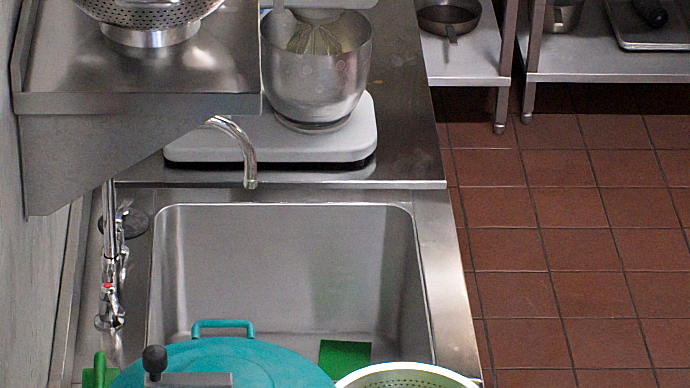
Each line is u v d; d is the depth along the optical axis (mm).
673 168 5171
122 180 3400
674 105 5467
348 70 3389
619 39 5350
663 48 5343
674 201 5028
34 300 2574
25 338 2460
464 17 5451
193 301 3464
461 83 5169
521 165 5154
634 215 4963
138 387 2445
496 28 5411
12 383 2311
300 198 3373
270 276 3442
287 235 3394
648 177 5126
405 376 2795
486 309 4584
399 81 3748
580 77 5249
